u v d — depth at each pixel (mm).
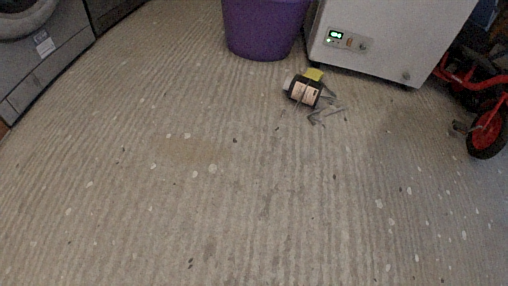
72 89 672
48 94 647
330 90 787
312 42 781
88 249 376
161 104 656
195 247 418
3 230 347
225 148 578
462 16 523
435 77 1045
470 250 432
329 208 499
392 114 750
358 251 436
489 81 581
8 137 510
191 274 383
